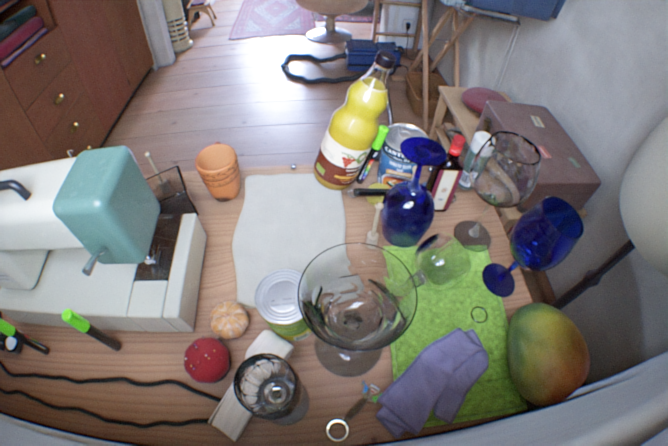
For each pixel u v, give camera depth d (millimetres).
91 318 399
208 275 530
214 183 571
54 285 406
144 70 2203
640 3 674
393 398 422
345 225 611
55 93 1223
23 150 1037
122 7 1722
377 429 405
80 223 284
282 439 388
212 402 408
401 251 582
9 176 287
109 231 302
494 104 1172
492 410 420
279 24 3045
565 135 1103
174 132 1898
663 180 413
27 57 965
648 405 83
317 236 592
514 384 410
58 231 288
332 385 440
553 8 993
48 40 1085
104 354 423
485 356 458
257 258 557
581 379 356
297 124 1988
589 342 1065
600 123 980
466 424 411
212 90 2209
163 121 1968
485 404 426
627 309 889
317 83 2309
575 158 1020
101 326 427
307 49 2677
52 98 1205
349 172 608
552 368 360
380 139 590
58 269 424
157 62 2423
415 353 472
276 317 395
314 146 1869
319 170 621
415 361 449
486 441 157
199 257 520
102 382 396
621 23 778
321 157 603
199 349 412
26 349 395
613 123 918
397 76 2405
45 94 1146
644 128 788
